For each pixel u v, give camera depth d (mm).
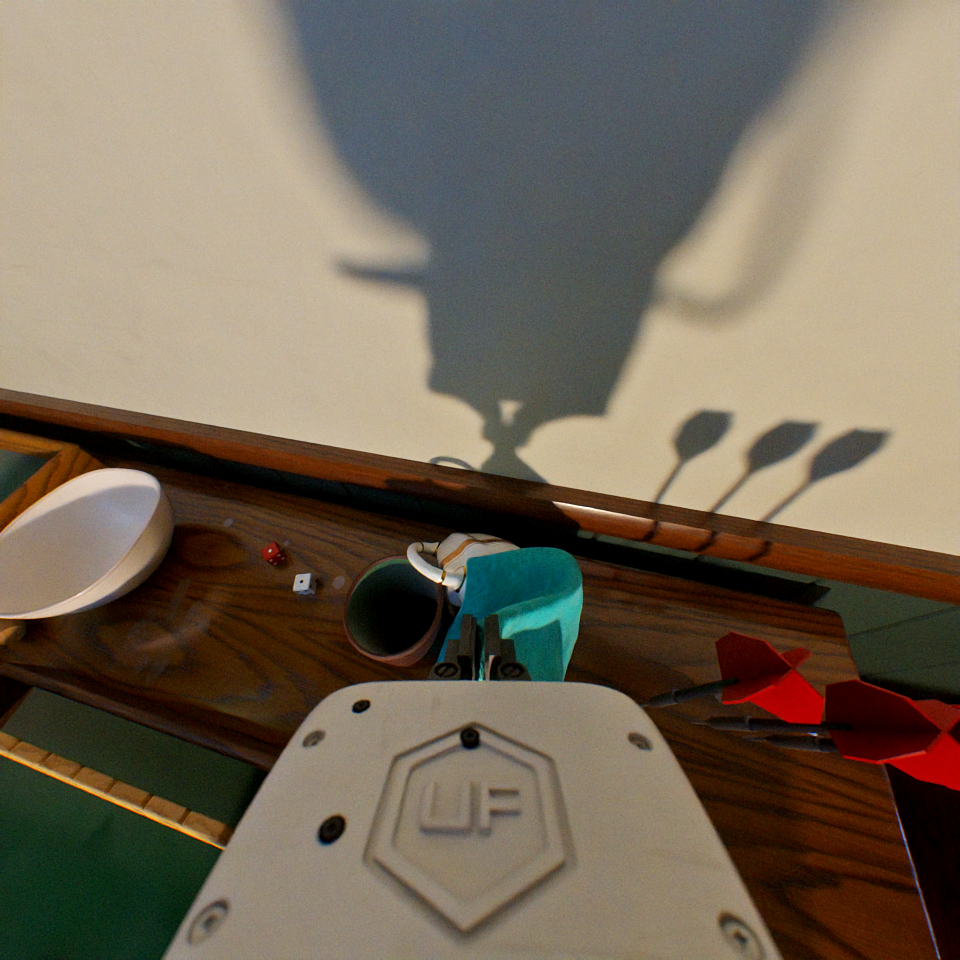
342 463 337
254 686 305
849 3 93
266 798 76
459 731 92
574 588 258
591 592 326
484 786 75
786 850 225
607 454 255
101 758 277
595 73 114
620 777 78
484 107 127
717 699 273
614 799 73
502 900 56
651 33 105
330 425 321
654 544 319
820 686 272
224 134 156
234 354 277
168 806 214
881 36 96
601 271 160
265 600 348
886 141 109
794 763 248
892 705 120
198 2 125
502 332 198
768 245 137
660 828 68
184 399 354
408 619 321
